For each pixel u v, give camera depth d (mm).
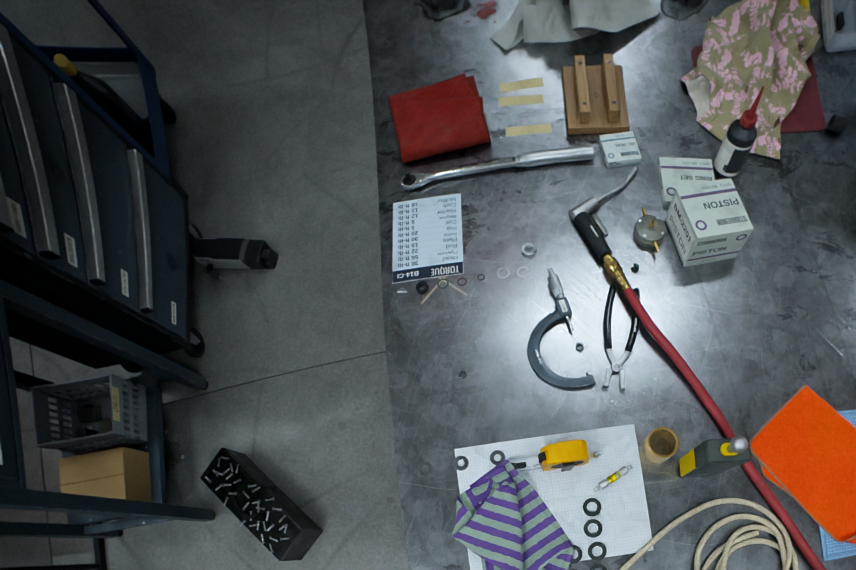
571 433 818
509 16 850
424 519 812
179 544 1703
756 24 806
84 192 1188
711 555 805
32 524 1363
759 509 807
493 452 814
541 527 811
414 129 819
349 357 1731
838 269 833
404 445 816
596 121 823
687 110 844
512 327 824
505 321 825
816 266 833
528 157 811
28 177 1075
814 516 812
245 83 1774
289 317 1737
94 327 1207
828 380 825
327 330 1735
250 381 1727
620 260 830
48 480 1709
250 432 1720
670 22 851
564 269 829
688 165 818
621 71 827
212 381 1727
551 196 834
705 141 841
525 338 824
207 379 1727
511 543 791
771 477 816
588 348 824
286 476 1715
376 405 1725
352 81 1777
